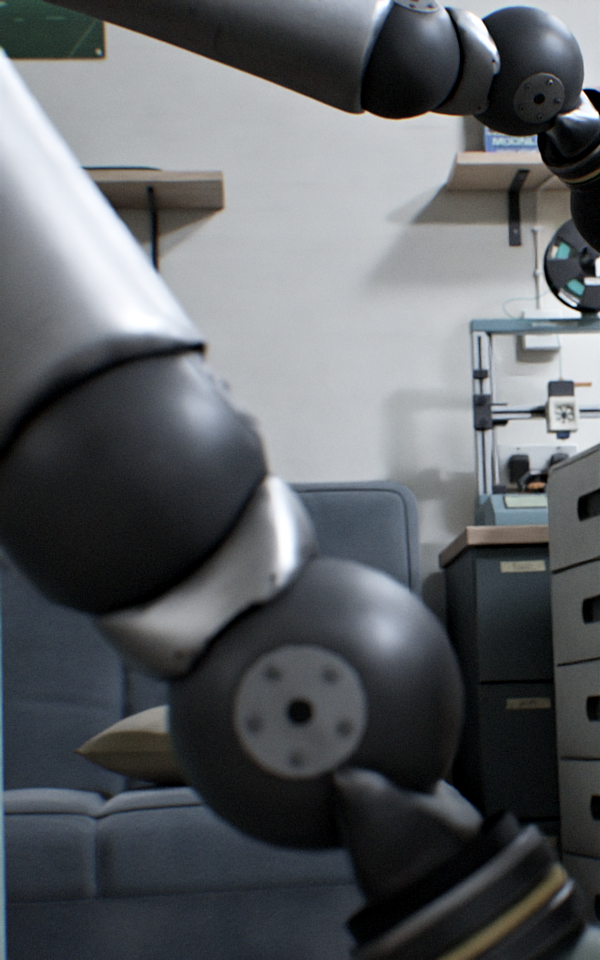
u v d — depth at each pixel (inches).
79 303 21.28
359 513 140.10
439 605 148.51
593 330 142.92
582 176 52.38
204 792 21.58
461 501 149.52
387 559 139.90
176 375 21.63
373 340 149.74
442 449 149.69
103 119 148.40
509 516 131.90
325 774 20.98
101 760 122.26
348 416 148.90
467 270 151.32
